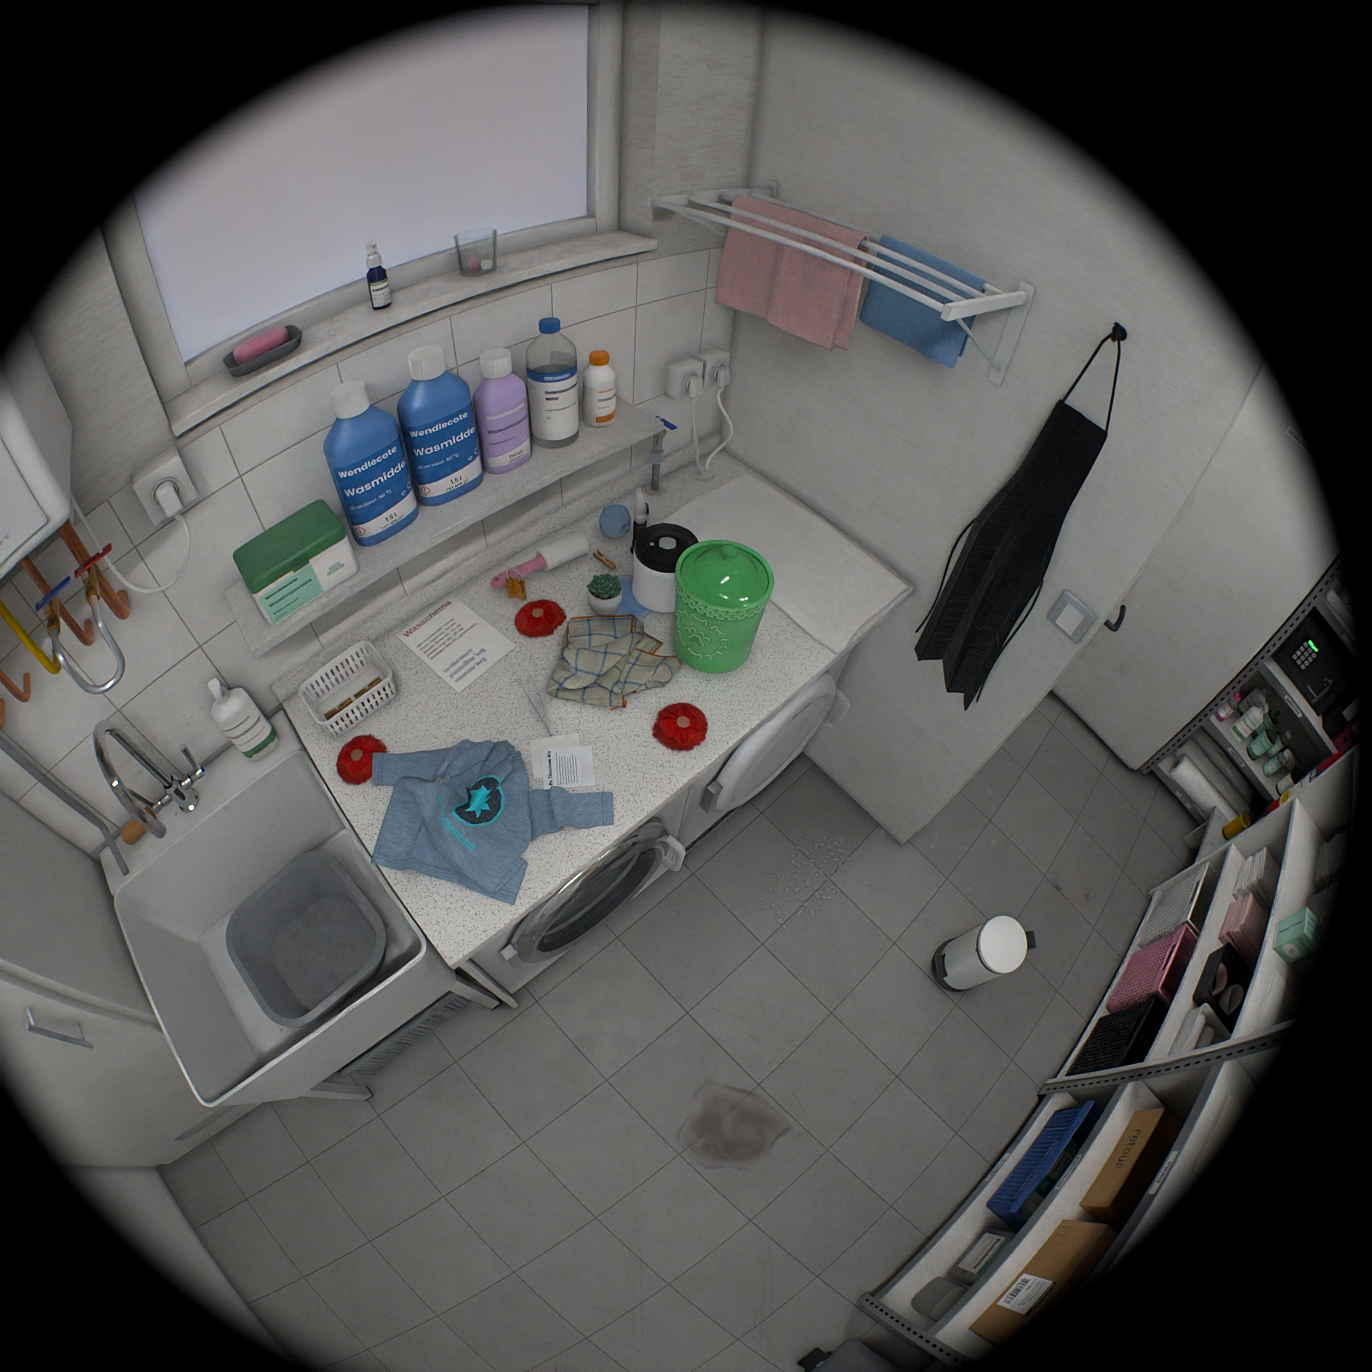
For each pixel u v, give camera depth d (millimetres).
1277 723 1564
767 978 1759
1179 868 1896
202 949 1198
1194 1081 941
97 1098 816
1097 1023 1548
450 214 813
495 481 1050
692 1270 1286
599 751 1131
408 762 1105
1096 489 870
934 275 734
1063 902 1856
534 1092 1570
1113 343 675
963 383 968
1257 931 1148
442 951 938
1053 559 1032
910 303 862
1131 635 1815
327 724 1069
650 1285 1259
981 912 1852
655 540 1237
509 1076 1591
